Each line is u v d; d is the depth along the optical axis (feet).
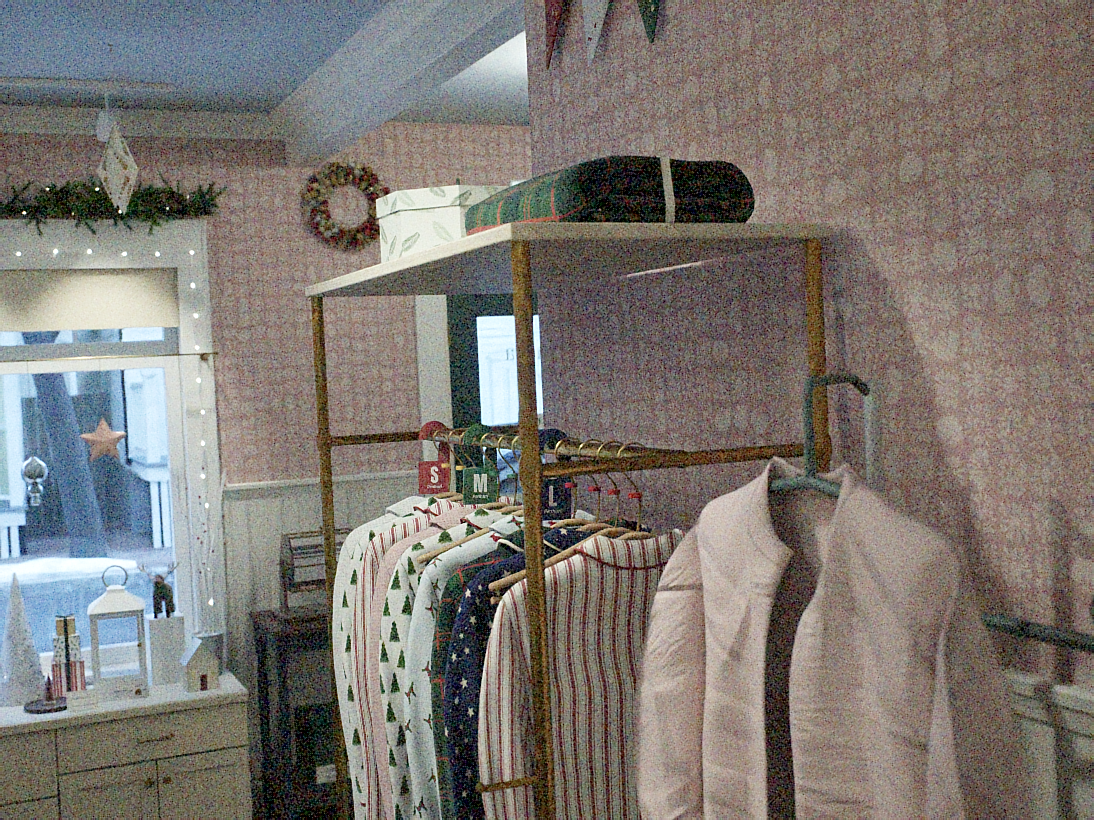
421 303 17.332
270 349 16.597
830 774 4.433
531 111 9.418
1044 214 5.002
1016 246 5.145
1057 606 5.055
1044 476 5.078
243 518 16.482
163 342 16.402
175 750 14.773
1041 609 5.133
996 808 3.938
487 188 7.615
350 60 13.229
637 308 8.095
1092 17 4.738
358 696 7.999
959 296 5.457
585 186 5.747
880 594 4.172
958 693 3.969
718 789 5.104
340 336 16.959
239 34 12.495
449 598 6.639
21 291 15.447
